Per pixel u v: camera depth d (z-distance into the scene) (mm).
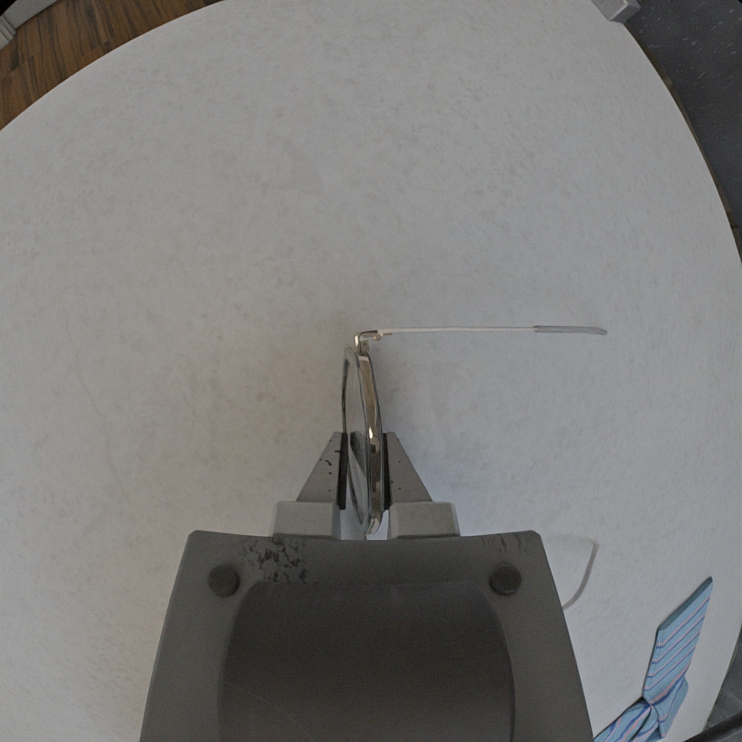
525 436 165
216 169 126
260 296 135
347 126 136
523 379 162
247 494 141
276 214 134
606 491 182
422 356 151
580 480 176
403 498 92
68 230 114
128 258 122
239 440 138
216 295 132
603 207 166
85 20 602
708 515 219
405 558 64
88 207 115
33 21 525
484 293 155
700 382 197
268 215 133
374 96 136
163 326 128
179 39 112
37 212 108
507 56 148
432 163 145
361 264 142
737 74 121
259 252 134
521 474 167
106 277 121
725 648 308
